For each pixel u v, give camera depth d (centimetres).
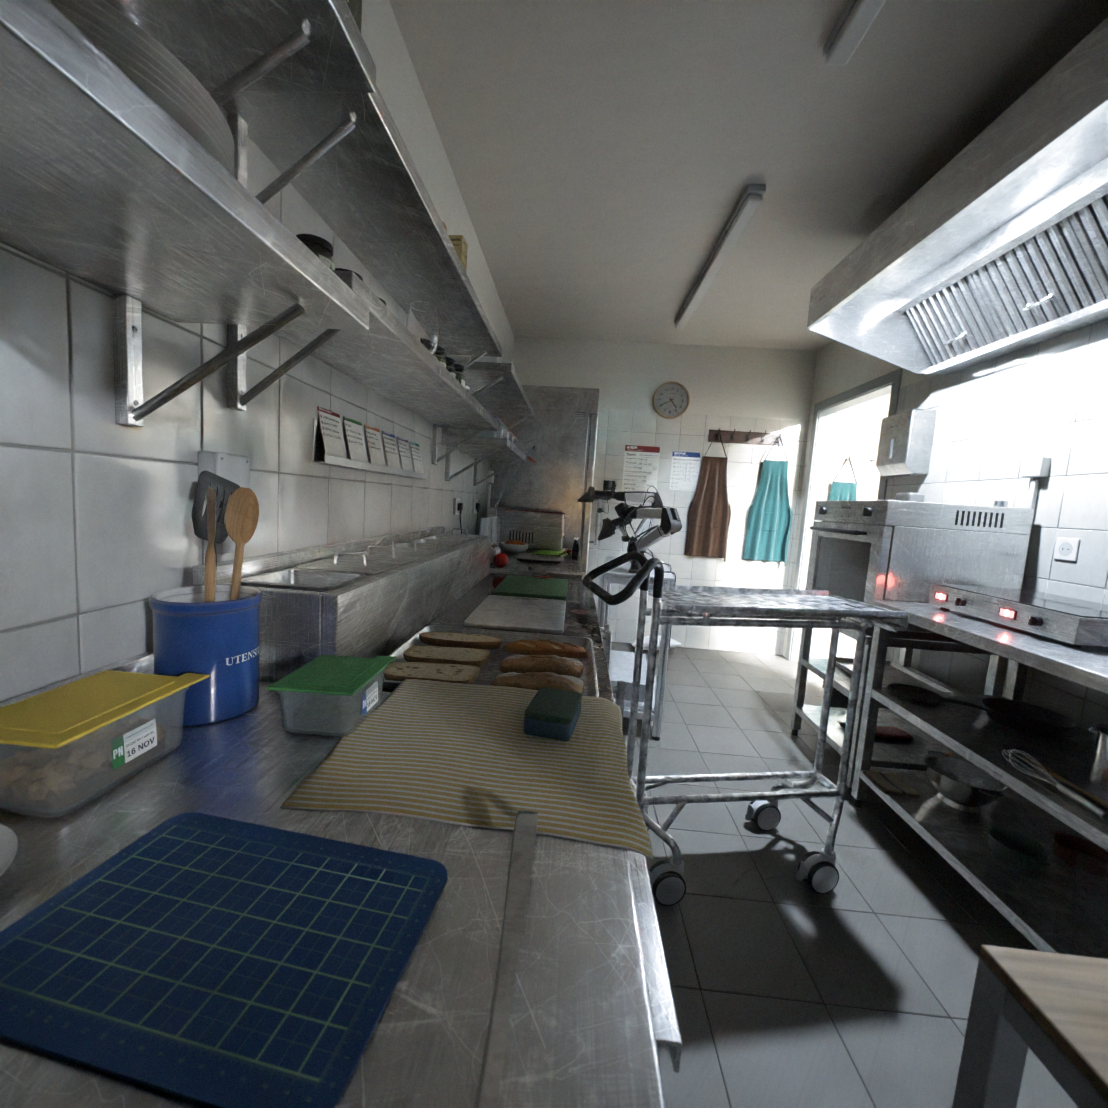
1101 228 157.2
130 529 66.1
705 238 239.4
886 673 236.7
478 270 260.2
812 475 383.2
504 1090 25.3
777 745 250.0
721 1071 102.2
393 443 156.0
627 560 158.3
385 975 30.6
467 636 106.5
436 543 176.1
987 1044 52.4
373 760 55.5
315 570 95.1
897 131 166.0
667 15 132.0
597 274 284.2
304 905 35.4
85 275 56.1
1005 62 138.6
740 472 401.5
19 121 31.7
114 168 36.1
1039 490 193.0
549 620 130.6
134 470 66.1
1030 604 145.7
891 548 196.6
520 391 243.8
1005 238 180.2
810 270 263.6
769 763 231.3
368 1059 26.3
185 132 36.3
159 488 70.3
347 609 78.9
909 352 246.4
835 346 360.9
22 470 52.7
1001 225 182.2
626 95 158.8
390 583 97.0
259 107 76.4
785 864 164.5
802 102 157.0
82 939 31.6
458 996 29.9
